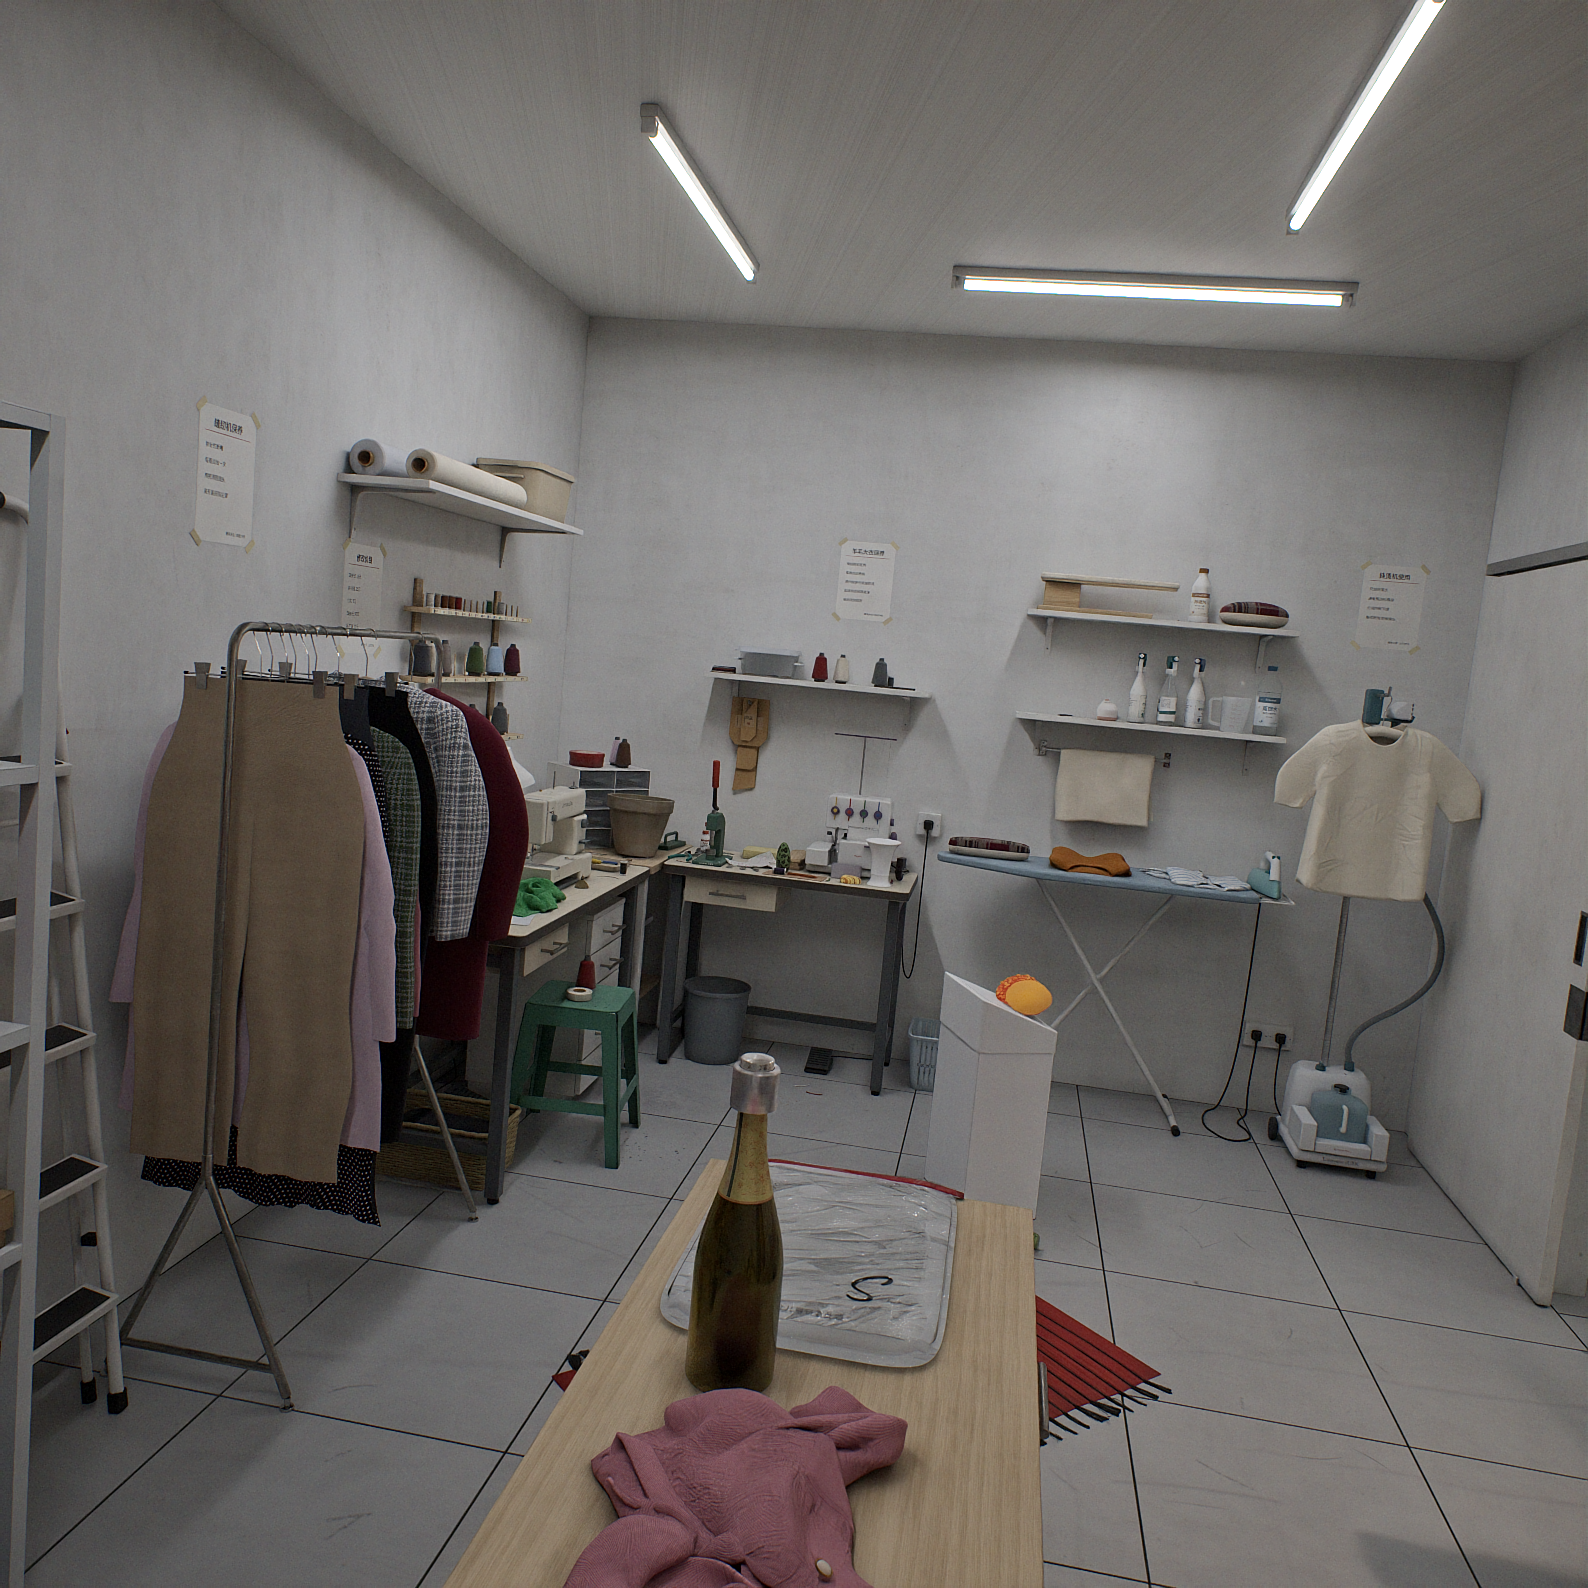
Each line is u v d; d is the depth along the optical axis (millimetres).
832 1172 1772
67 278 2387
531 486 4116
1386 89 2479
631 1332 1342
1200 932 4866
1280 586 4714
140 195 2551
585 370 5087
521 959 3483
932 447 4883
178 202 2661
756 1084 1224
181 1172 2745
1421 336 4310
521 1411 2597
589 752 4909
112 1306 2434
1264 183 3139
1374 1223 3932
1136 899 4895
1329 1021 4513
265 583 3105
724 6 2514
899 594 4951
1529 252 3446
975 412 4846
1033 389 4803
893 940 4590
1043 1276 3383
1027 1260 1590
